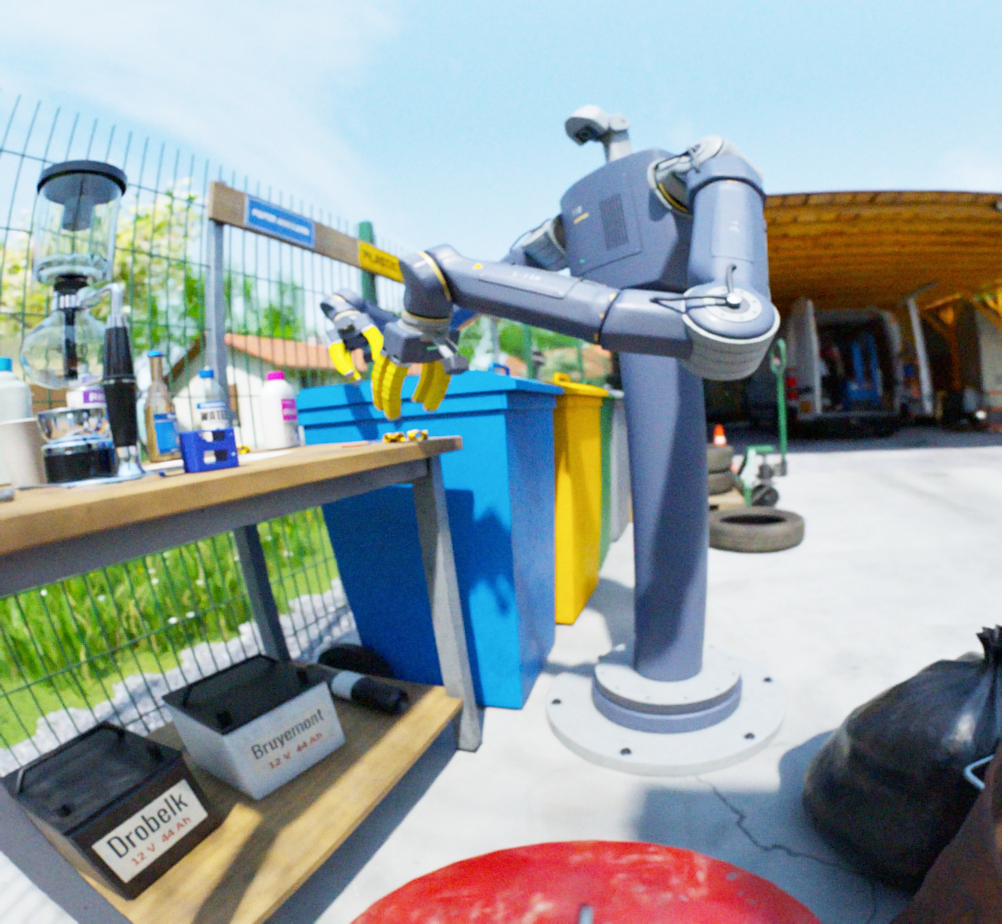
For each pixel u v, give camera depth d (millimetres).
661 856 275
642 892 231
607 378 6586
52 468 376
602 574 2096
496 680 1083
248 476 444
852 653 1140
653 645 969
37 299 3105
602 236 855
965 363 8317
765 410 9486
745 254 505
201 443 452
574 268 967
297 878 430
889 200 3554
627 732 914
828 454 5598
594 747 874
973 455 4446
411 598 1091
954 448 5176
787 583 1737
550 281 527
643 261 799
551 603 1383
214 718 591
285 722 657
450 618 889
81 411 385
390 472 743
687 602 936
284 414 899
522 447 1071
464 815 735
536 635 1212
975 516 2199
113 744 492
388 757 722
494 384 921
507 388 915
